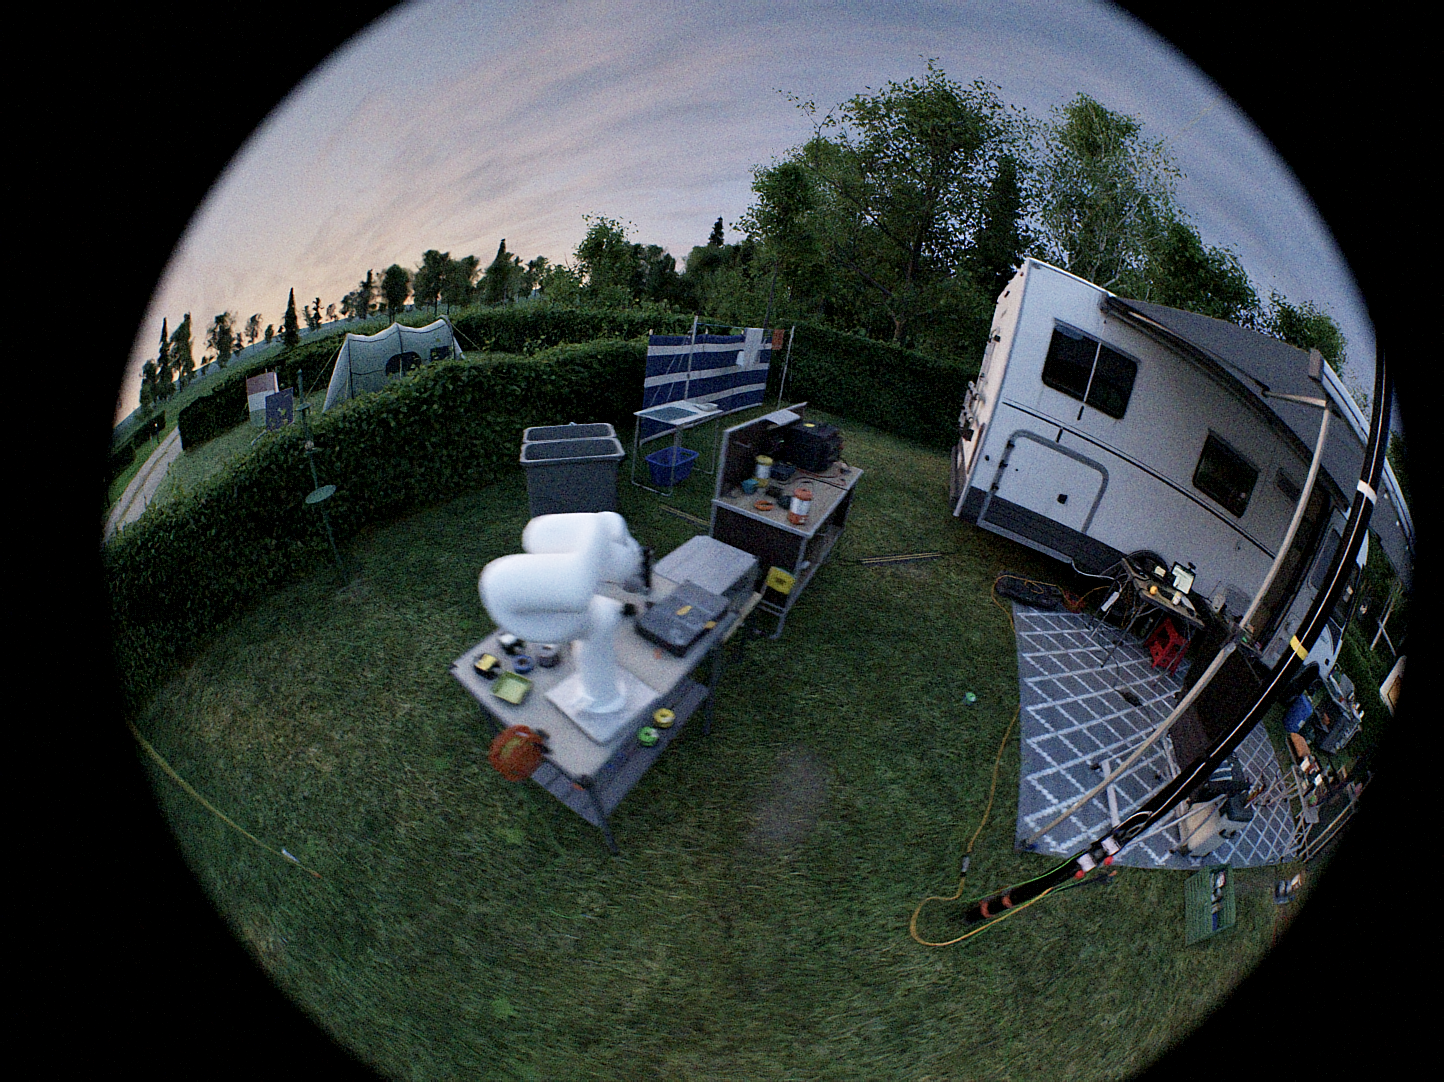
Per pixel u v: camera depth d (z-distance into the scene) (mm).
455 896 815
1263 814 860
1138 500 2471
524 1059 350
